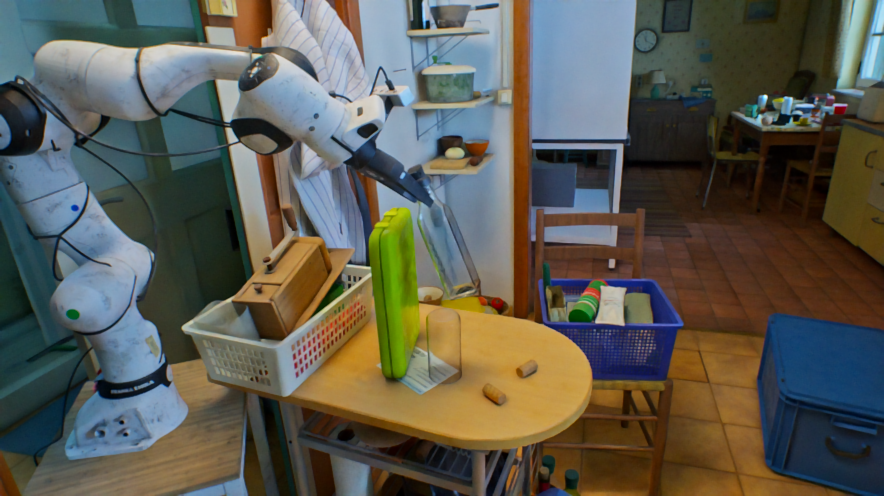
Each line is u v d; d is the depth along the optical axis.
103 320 0.890
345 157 0.785
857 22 4.465
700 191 5.057
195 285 1.892
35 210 0.864
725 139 5.719
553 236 3.371
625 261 3.481
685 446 1.853
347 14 1.556
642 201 4.794
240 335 1.153
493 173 2.561
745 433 1.901
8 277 2.691
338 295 1.269
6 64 1.248
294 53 0.802
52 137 0.811
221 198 2.003
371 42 1.735
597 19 2.842
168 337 1.791
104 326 0.906
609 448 1.589
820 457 1.646
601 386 1.505
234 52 0.814
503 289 2.774
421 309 1.324
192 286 1.878
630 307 1.606
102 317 0.885
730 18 5.650
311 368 1.067
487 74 2.400
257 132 0.744
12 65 1.261
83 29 1.431
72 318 0.862
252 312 1.045
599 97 2.981
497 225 2.653
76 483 0.937
